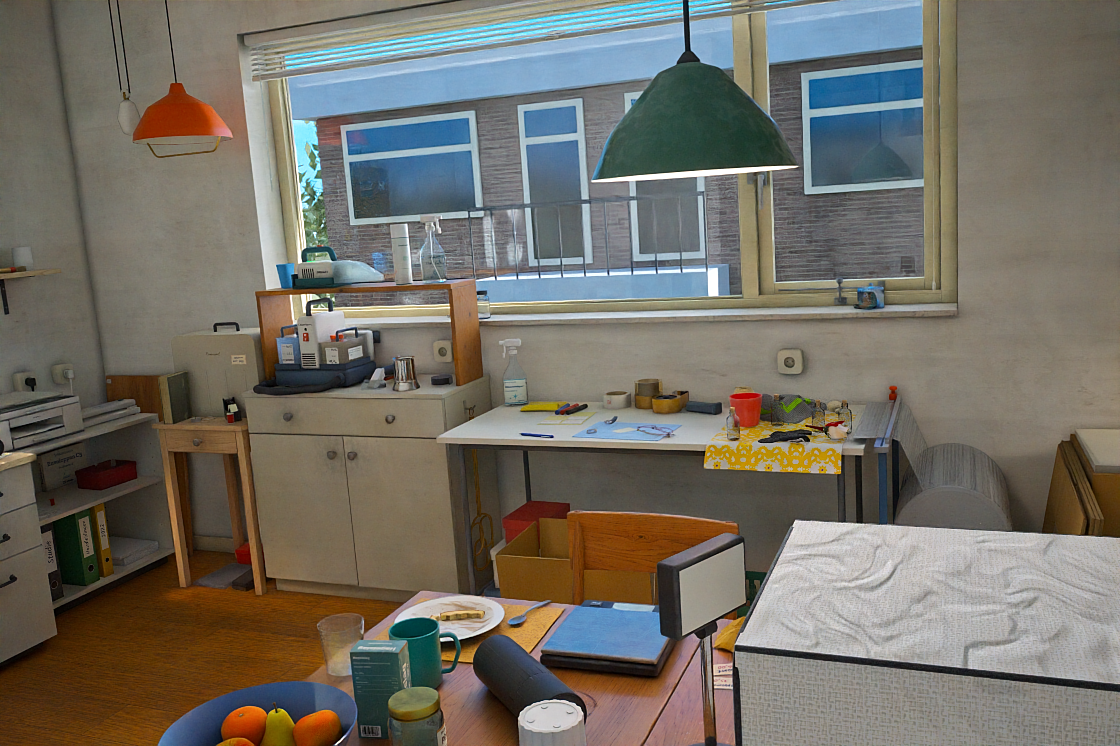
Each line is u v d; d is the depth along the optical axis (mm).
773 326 3503
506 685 1436
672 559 1194
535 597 2915
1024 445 3264
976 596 931
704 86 1526
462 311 3745
